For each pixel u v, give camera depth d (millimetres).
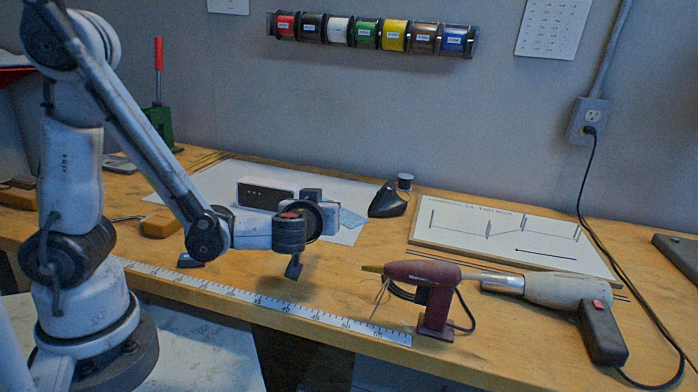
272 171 1129
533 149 1005
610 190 990
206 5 1108
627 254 835
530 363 516
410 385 604
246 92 1179
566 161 993
